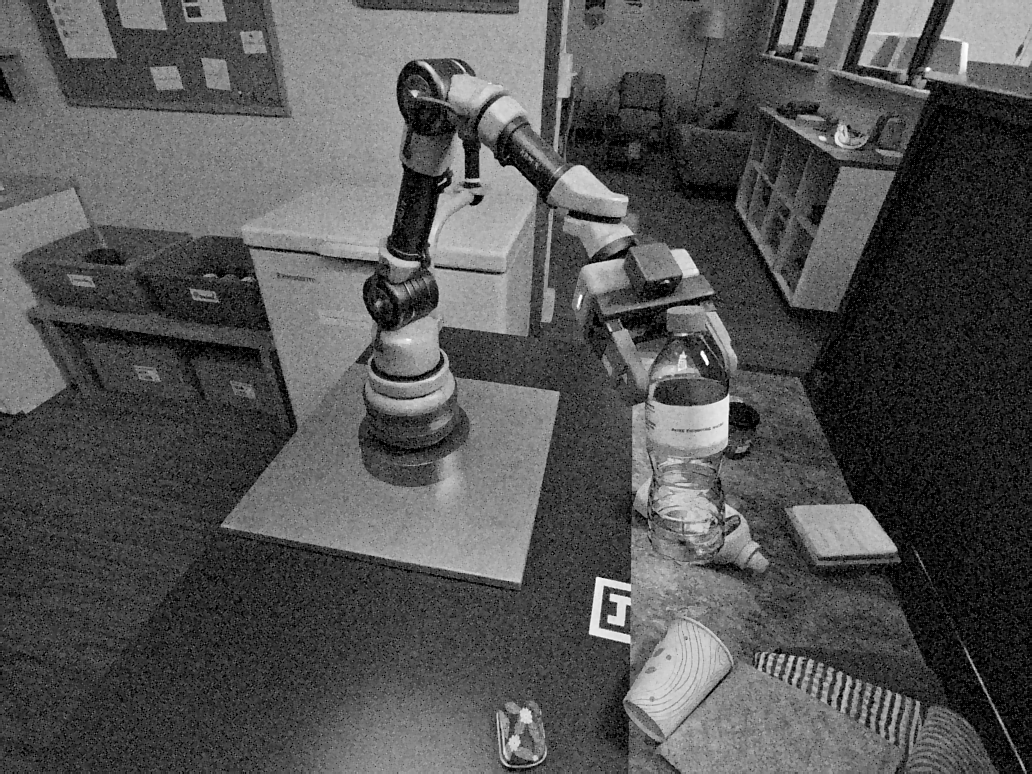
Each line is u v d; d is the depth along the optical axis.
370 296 0.649
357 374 1.019
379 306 0.659
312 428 0.884
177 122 1.849
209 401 2.125
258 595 0.649
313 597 0.650
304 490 0.770
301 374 1.667
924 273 0.812
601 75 6.867
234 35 1.637
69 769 0.486
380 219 1.480
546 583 0.681
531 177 0.480
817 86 4.115
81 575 1.453
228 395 2.079
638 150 5.499
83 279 1.818
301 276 1.453
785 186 3.442
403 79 0.490
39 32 1.745
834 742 0.468
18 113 1.936
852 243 2.661
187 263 1.939
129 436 1.934
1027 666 0.534
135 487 1.731
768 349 2.651
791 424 0.973
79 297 1.879
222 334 1.795
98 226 2.075
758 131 4.139
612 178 5.384
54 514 1.622
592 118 7.187
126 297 1.839
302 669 0.578
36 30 1.743
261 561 0.689
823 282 2.803
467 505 0.759
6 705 1.167
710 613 0.653
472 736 0.531
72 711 1.167
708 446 0.367
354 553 0.688
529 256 1.729
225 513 1.661
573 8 6.495
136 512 1.646
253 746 0.513
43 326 2.023
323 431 0.878
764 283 3.339
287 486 0.774
